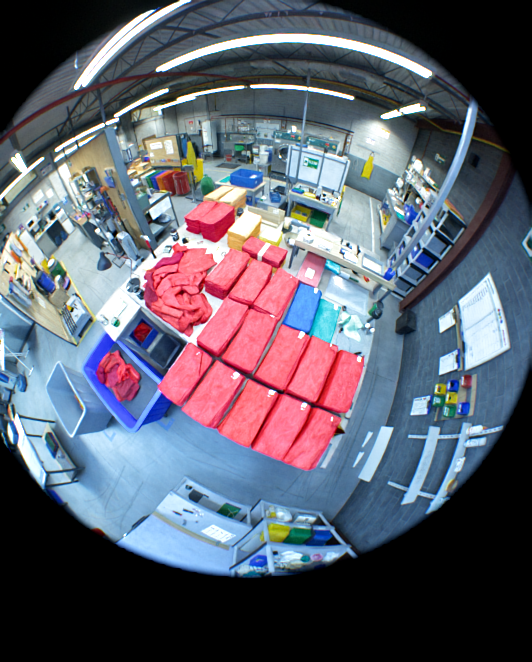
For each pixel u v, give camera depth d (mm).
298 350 1087
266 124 4646
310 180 3056
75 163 1974
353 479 1024
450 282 1338
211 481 1152
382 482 682
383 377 1831
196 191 4421
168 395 902
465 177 867
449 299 1294
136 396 1261
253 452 1419
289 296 1330
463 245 1032
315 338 1107
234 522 571
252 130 5055
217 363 1011
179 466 1235
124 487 815
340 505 777
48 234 3121
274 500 983
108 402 1075
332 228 3575
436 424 661
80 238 3662
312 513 748
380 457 1040
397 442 1002
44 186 2280
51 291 2033
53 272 2444
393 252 2833
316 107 3417
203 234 1886
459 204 1149
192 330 1349
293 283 1383
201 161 4230
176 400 885
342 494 901
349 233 3513
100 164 1675
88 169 1751
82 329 2151
